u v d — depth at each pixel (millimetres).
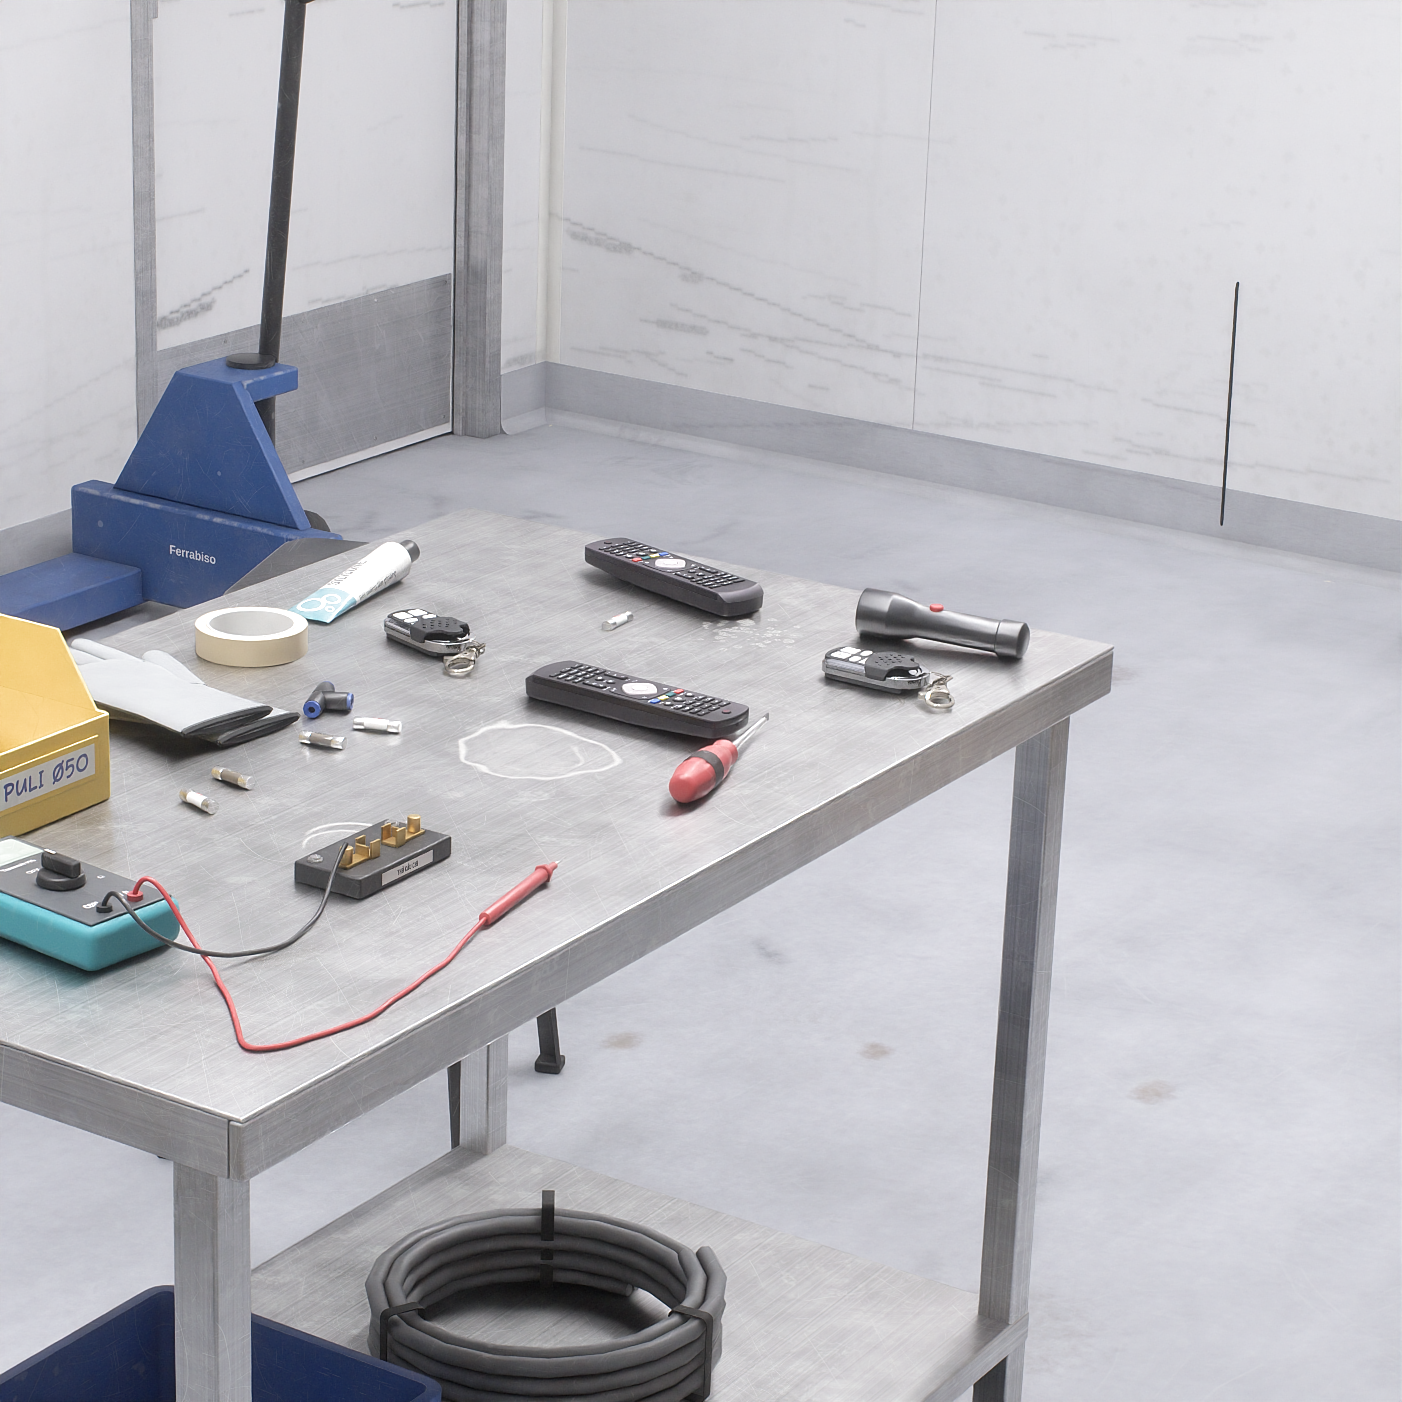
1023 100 6543
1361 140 6213
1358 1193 4092
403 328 6949
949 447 6810
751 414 7032
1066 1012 4550
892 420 6866
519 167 7057
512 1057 4362
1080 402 6638
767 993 4574
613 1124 4195
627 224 7078
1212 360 6472
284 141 5835
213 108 6341
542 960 2462
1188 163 6399
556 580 3292
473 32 6900
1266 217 6345
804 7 6739
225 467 5818
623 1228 3366
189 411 5829
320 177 6638
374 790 2754
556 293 7210
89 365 6100
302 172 6590
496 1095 3648
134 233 6127
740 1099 4272
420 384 7034
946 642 3135
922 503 6799
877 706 2985
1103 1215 4018
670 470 6960
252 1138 2214
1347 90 6204
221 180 6399
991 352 6712
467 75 6923
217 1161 2222
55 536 6111
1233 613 6199
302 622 3069
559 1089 4281
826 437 6952
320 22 6546
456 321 7084
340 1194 4001
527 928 2504
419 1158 4093
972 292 6701
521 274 7137
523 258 7132
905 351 6811
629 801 2751
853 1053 4408
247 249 6500
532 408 7261
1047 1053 4428
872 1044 4436
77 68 5927
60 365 6038
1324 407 6378
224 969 2418
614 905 2550
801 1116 4233
